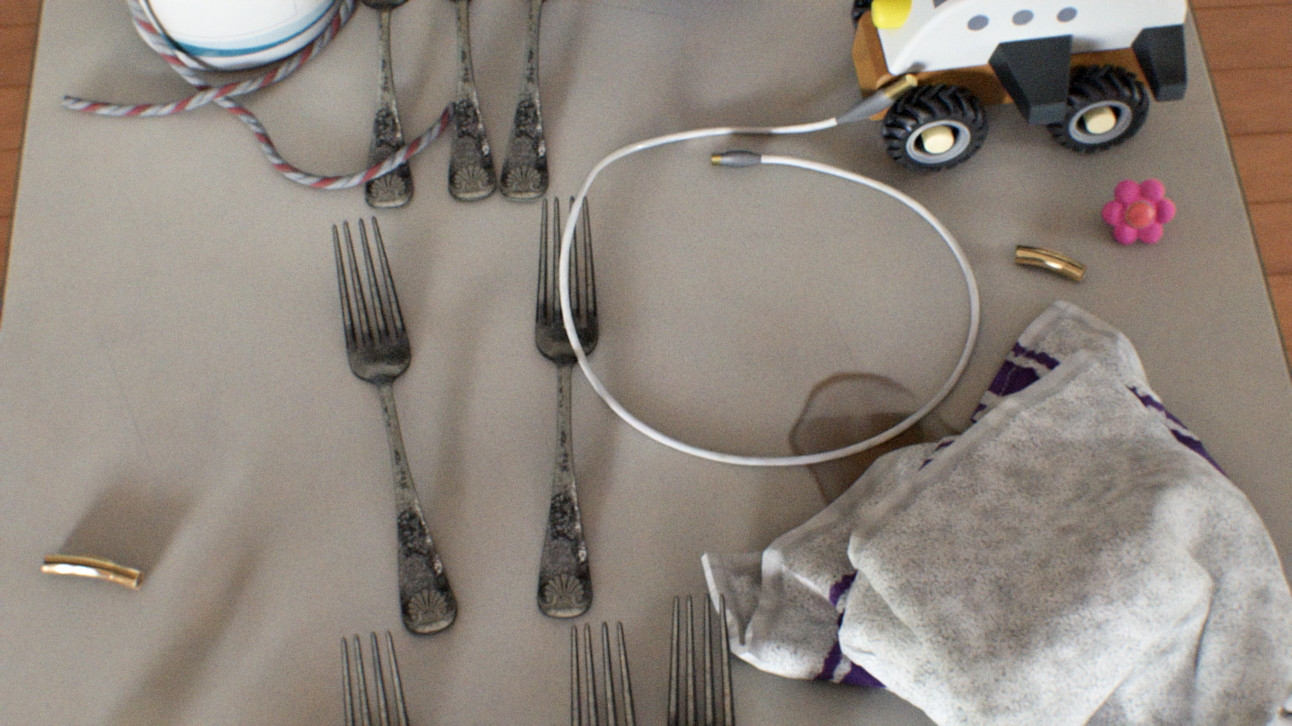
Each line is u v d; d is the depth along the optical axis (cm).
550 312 95.7
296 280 97.0
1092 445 87.6
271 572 88.9
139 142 101.6
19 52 204.5
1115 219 96.2
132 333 95.6
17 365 94.8
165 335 95.5
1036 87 94.5
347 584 88.5
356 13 105.7
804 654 84.5
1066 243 97.2
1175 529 81.4
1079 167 99.6
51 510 90.7
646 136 101.1
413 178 100.0
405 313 95.9
